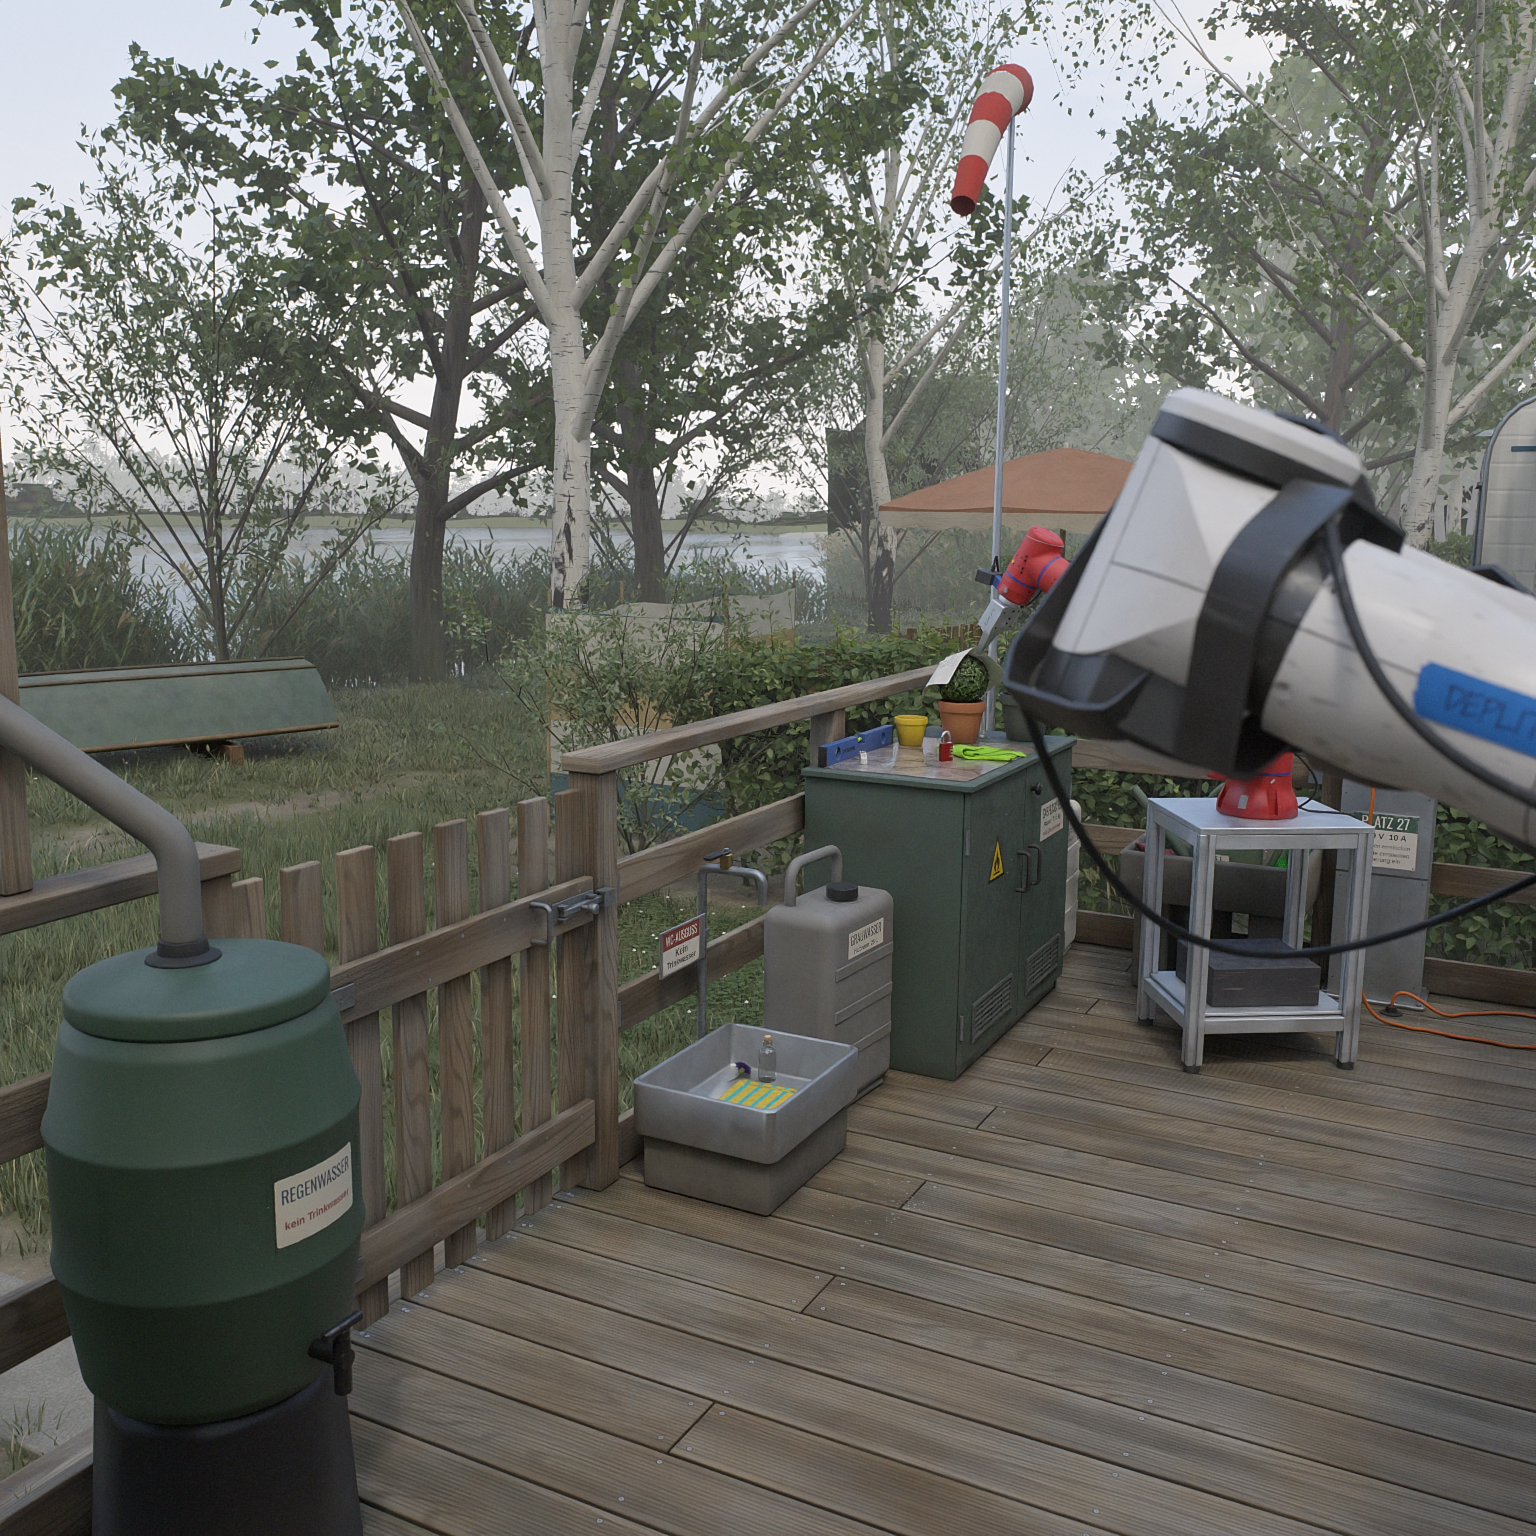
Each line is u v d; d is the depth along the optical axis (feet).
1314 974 12.351
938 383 97.771
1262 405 124.280
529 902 8.983
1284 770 12.236
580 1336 8.248
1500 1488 7.043
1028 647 1.911
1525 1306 8.666
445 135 46.151
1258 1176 10.316
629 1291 8.721
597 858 9.602
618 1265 9.017
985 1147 10.737
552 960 20.147
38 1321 6.270
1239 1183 10.208
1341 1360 8.097
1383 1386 7.858
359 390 48.253
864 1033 11.448
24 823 6.035
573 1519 6.757
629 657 23.239
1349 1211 9.814
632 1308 8.537
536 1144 9.265
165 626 47.980
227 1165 5.567
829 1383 7.831
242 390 44.950
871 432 75.660
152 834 5.874
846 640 24.032
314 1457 6.117
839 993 11.031
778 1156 9.542
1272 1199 9.973
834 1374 7.910
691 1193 9.885
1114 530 1.819
